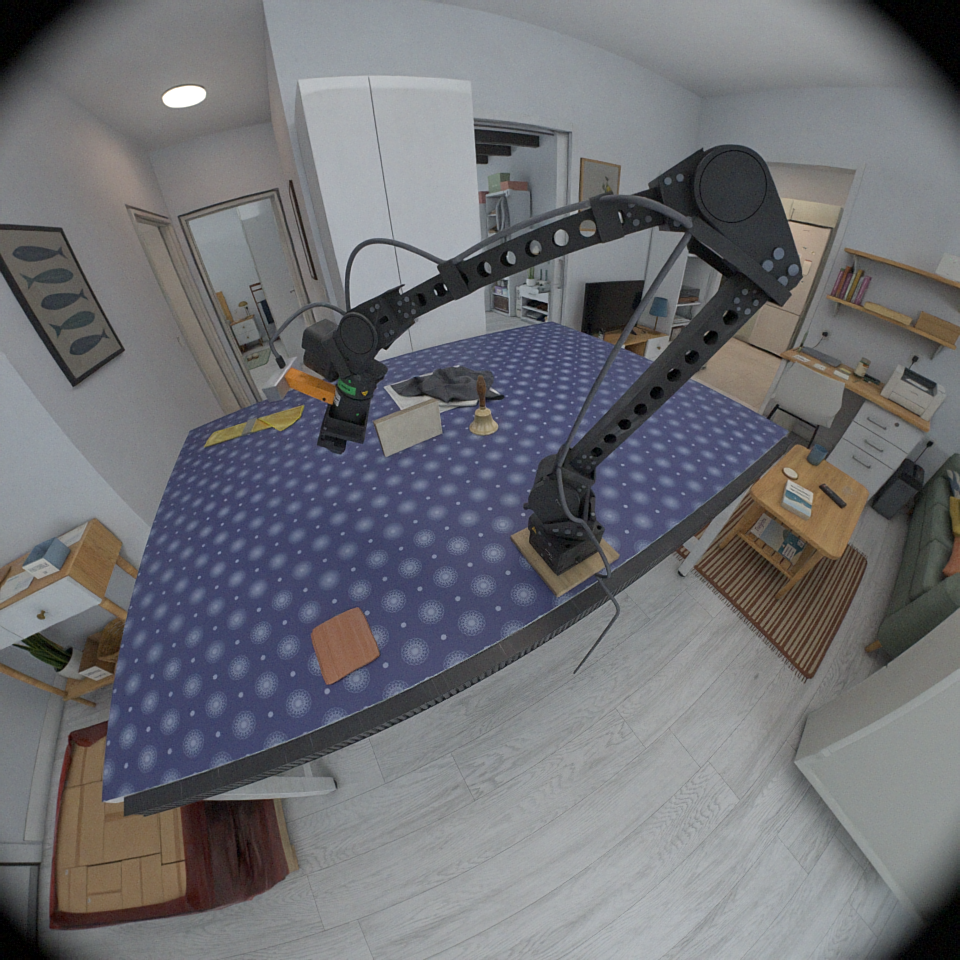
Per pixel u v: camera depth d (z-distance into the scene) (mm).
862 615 1069
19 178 414
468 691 1152
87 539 776
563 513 456
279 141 1538
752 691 982
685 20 735
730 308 233
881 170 876
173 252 1904
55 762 752
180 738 346
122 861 375
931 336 988
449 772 938
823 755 601
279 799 826
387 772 940
